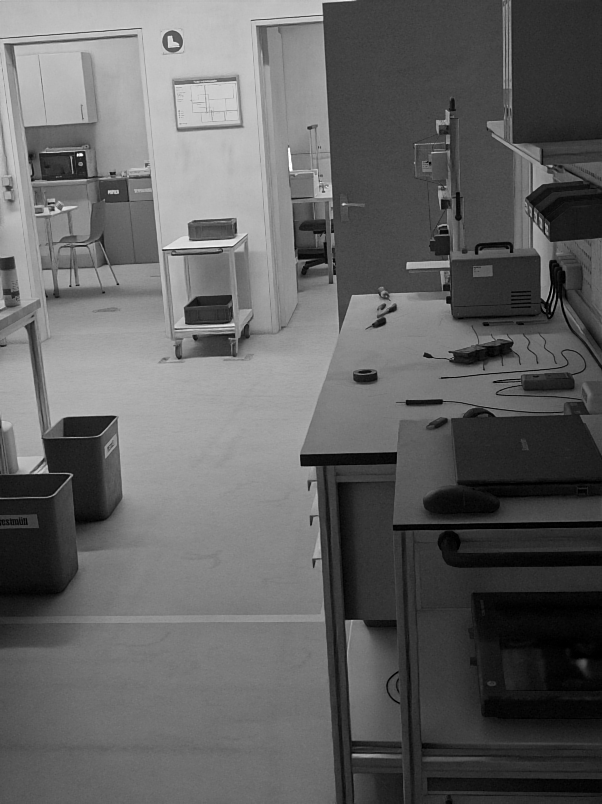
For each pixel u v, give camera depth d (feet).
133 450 17.425
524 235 19.408
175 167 24.545
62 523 12.423
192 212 24.786
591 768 5.436
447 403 8.284
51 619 11.800
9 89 24.465
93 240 32.502
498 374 9.017
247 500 14.938
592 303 9.718
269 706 9.846
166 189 24.703
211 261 25.052
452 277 11.109
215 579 12.533
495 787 8.512
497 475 5.455
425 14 18.487
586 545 5.115
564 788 8.447
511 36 7.221
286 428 18.070
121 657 10.892
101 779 8.932
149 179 37.178
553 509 5.239
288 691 10.075
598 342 10.217
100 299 31.414
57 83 36.826
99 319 28.441
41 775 9.037
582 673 5.809
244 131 24.166
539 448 5.816
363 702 8.589
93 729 9.659
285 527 13.917
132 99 37.786
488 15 18.369
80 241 32.043
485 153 18.994
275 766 8.957
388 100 18.948
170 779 8.874
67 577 12.605
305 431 17.844
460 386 8.730
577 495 5.350
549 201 9.087
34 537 12.233
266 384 20.928
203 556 13.189
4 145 24.815
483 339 10.288
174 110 24.200
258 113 24.027
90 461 14.287
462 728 5.713
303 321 26.553
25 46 37.671
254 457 16.711
